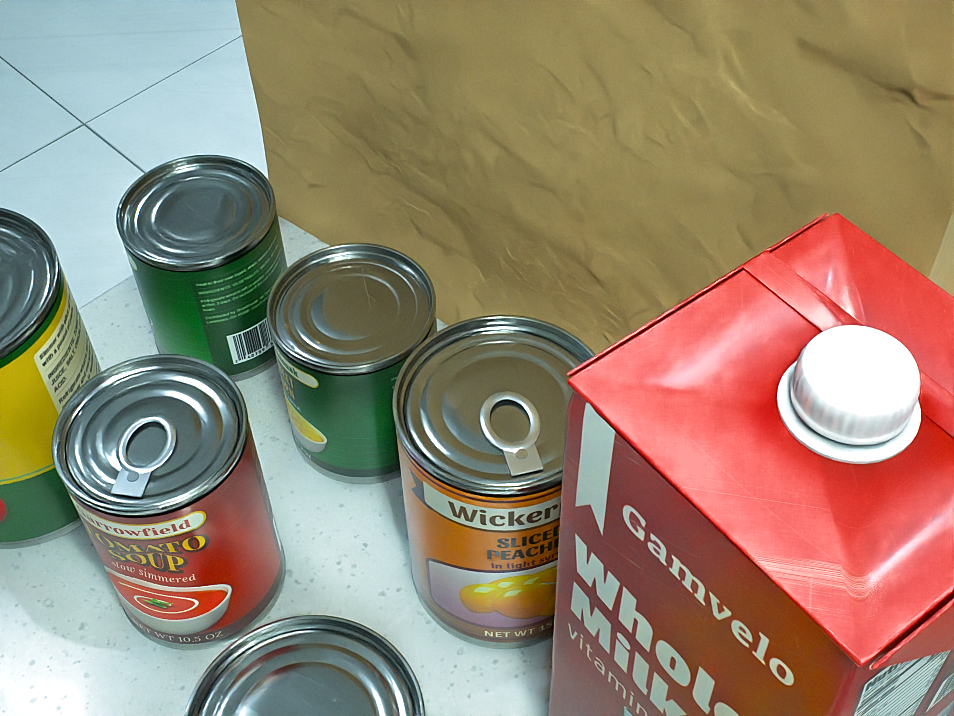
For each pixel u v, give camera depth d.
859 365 0.280
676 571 0.296
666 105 0.424
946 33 0.324
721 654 0.298
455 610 0.488
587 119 0.456
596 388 0.295
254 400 0.582
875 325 0.306
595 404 0.292
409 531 0.483
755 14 0.375
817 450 0.282
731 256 0.444
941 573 0.263
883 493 0.275
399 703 0.451
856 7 0.344
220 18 2.301
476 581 0.463
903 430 0.284
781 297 0.311
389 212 0.597
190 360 0.466
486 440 0.431
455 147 0.526
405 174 0.570
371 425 0.520
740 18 0.380
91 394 0.462
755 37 0.380
